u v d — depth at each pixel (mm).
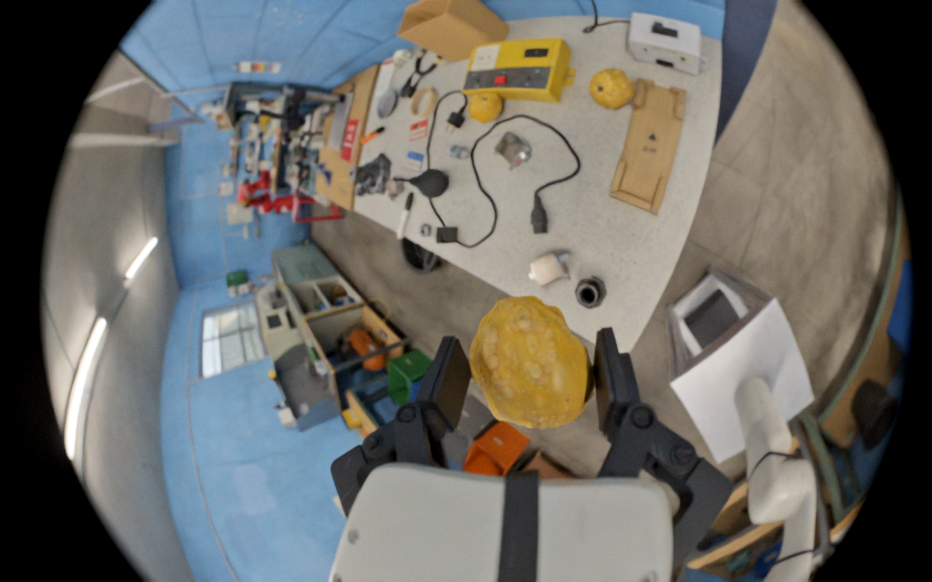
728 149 586
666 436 61
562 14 258
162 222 1527
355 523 51
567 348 109
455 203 540
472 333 1797
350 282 3030
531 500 51
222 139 1973
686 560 500
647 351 1051
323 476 1382
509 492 55
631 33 178
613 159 317
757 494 112
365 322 2677
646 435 61
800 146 285
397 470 68
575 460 1436
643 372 1078
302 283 2614
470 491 58
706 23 100
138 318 860
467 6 250
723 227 707
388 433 93
